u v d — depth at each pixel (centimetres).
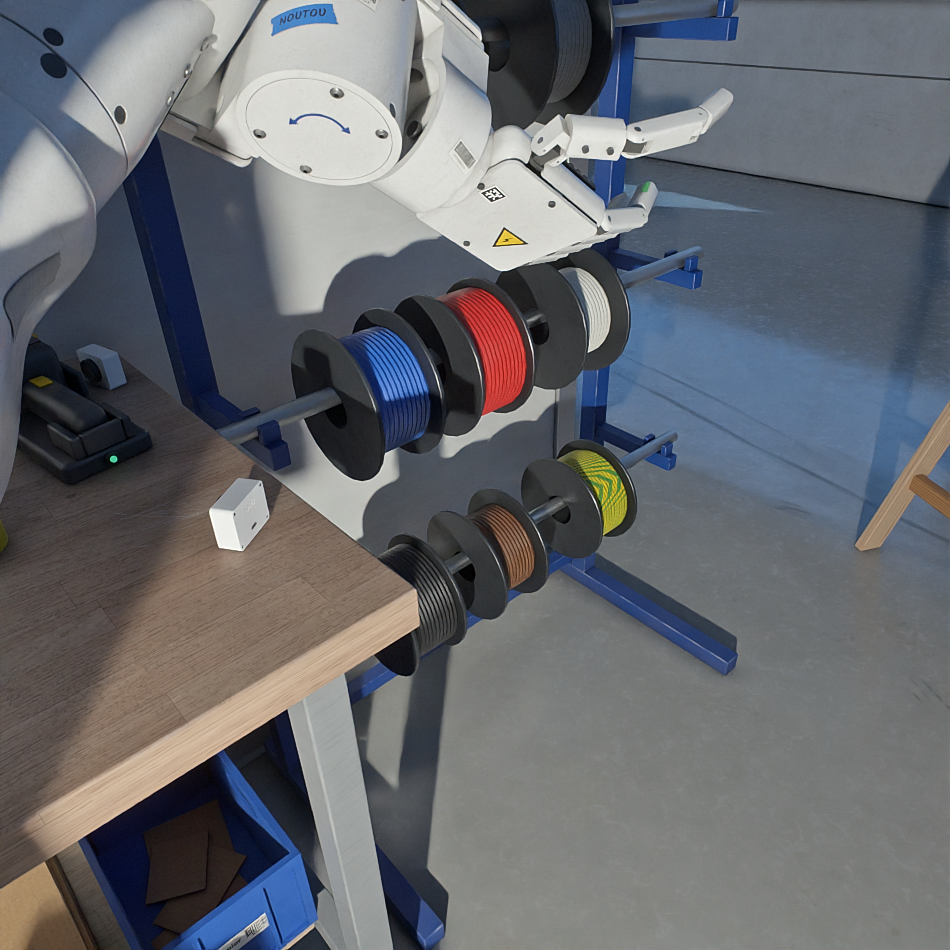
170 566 62.1
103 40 26.4
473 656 171.0
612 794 141.8
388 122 34.6
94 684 52.0
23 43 24.6
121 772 46.9
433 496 158.3
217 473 73.4
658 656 169.4
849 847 132.1
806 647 170.3
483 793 142.7
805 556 195.9
